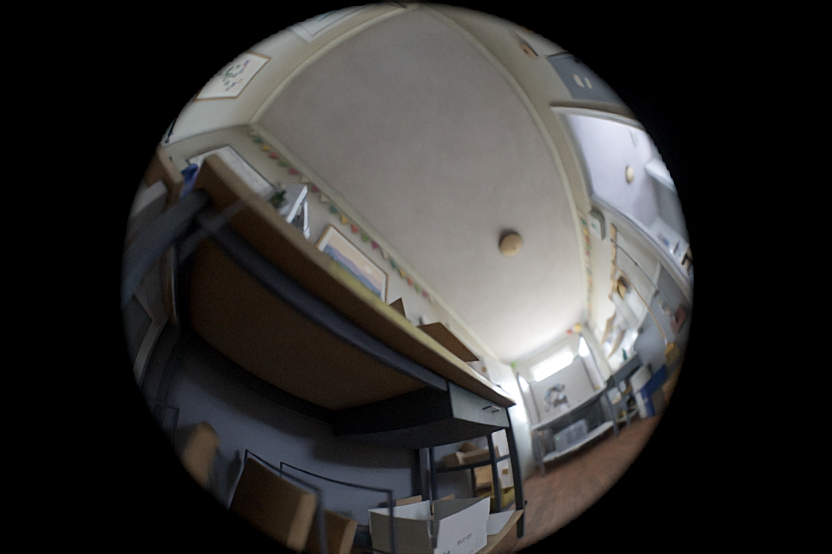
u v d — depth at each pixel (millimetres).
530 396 2541
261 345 393
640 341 1082
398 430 480
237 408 419
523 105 1117
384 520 222
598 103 357
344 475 549
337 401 601
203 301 300
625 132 782
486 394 609
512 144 1416
